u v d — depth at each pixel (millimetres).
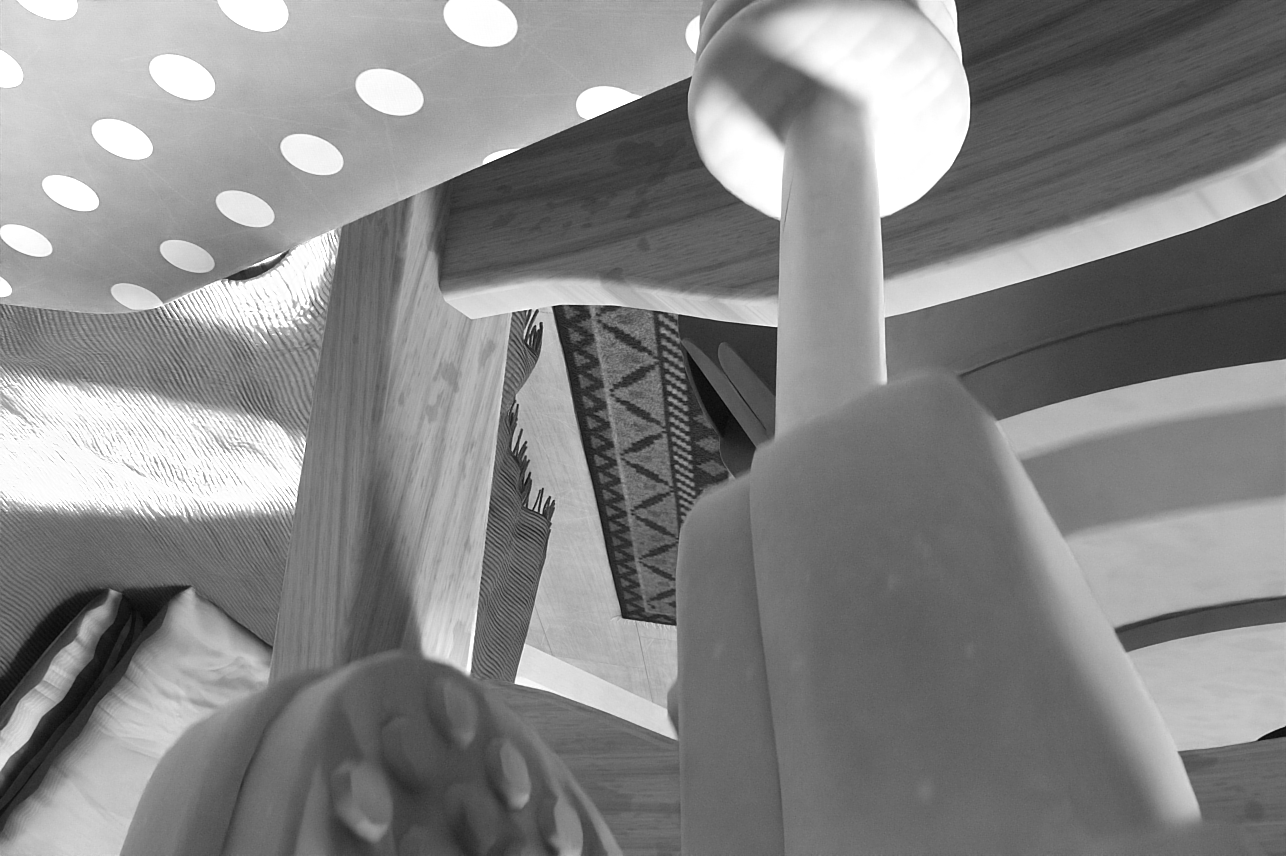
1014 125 347
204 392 1407
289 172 407
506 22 341
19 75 388
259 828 52
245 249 446
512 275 440
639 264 412
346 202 416
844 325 89
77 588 1986
